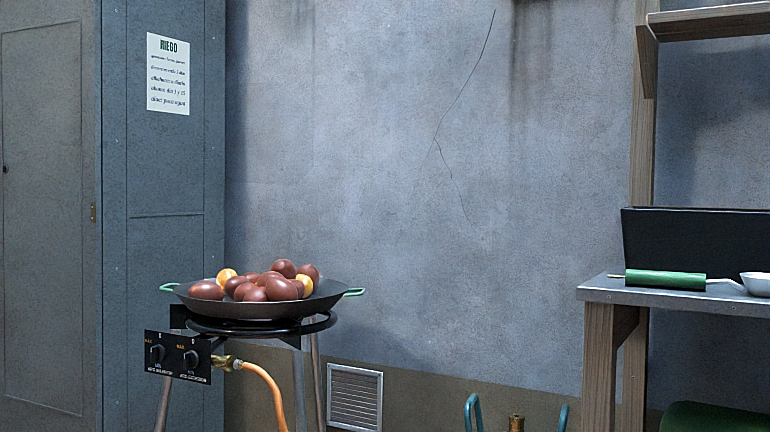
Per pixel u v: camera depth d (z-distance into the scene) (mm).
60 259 1677
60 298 1682
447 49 1700
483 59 1654
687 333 1450
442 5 1703
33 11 1697
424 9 1727
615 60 1503
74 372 1665
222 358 1261
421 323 1761
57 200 1675
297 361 1365
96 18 1591
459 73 1686
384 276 1811
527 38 1599
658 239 1138
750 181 1382
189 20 1850
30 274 1738
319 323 1454
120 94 1657
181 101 1834
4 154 1776
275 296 1372
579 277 1558
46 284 1707
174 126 1815
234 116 2046
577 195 1554
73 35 1625
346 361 1878
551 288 1591
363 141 1829
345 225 1866
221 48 1965
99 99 1606
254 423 2048
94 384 1629
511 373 1646
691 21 1208
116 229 1661
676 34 1312
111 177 1642
